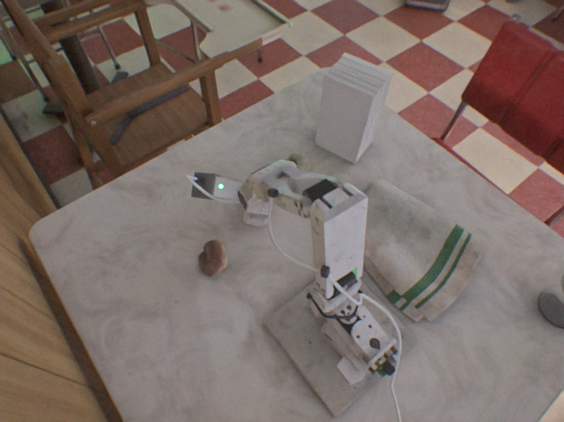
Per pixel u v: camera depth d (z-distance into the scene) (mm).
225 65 2051
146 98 863
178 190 694
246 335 558
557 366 540
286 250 632
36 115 1839
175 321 568
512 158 1728
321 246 383
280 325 553
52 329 529
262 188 464
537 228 660
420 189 701
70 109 1136
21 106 1870
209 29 982
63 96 1038
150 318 570
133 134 1086
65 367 485
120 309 577
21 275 550
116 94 1173
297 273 611
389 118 796
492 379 530
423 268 593
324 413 506
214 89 1005
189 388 520
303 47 2140
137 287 595
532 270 618
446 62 2084
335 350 535
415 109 1888
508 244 642
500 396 519
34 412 343
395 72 2035
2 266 500
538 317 577
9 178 929
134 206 675
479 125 1835
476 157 1729
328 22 2270
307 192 384
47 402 378
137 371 531
